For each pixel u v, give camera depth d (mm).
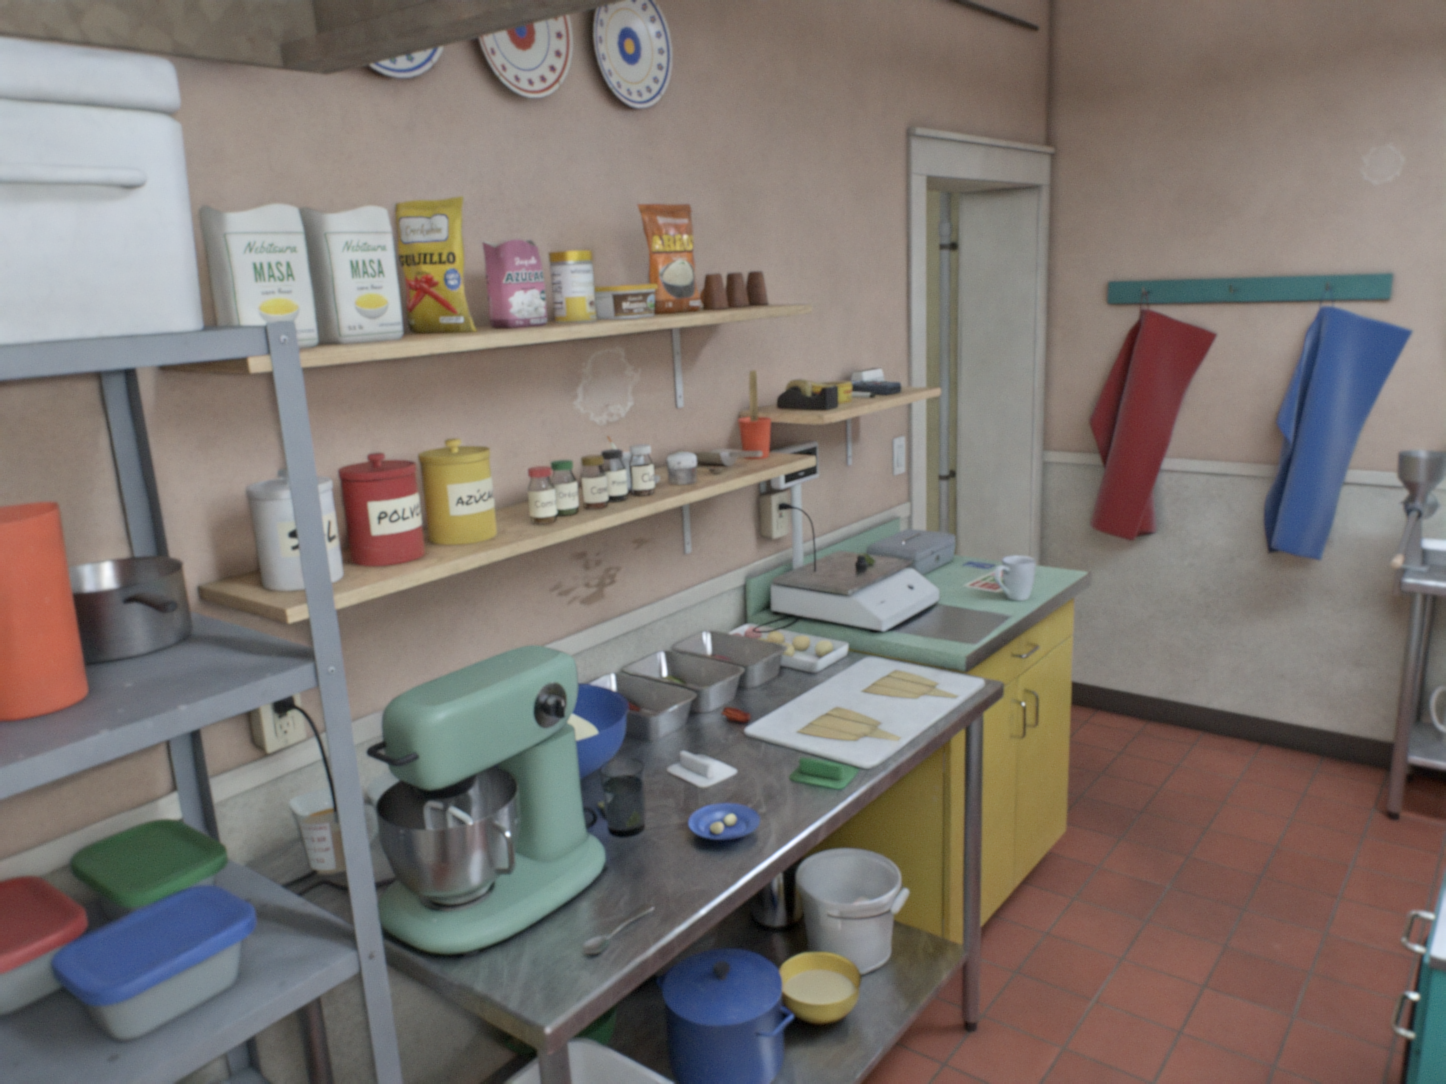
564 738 1672
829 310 2998
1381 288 3480
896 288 3274
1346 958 2807
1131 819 3542
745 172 2635
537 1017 1382
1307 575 3819
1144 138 3823
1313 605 3829
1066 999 2701
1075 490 4259
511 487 2163
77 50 1063
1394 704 3743
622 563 2448
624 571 2457
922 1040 2582
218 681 1295
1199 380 3891
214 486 1685
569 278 2002
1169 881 3185
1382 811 3520
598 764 1971
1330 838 3375
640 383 2426
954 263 4353
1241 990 2704
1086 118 3925
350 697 1924
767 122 2680
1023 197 4046
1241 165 3658
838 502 3153
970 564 3204
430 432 1993
